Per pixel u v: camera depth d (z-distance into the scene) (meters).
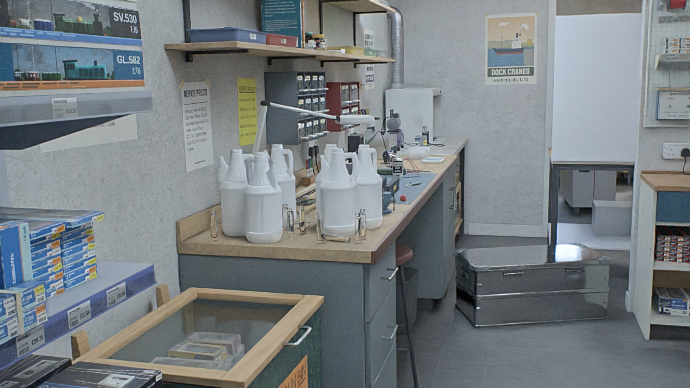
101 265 1.395
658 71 3.720
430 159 4.300
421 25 5.855
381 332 2.327
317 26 3.702
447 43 5.823
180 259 2.271
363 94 4.765
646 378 3.126
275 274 2.189
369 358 2.173
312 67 3.634
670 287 3.898
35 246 1.149
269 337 1.721
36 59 1.025
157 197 2.139
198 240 2.272
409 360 3.379
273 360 1.675
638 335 3.639
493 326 3.808
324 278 2.147
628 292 4.038
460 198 5.864
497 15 5.679
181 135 2.278
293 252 2.156
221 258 2.230
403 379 3.168
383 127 5.448
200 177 2.417
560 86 4.410
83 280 1.276
